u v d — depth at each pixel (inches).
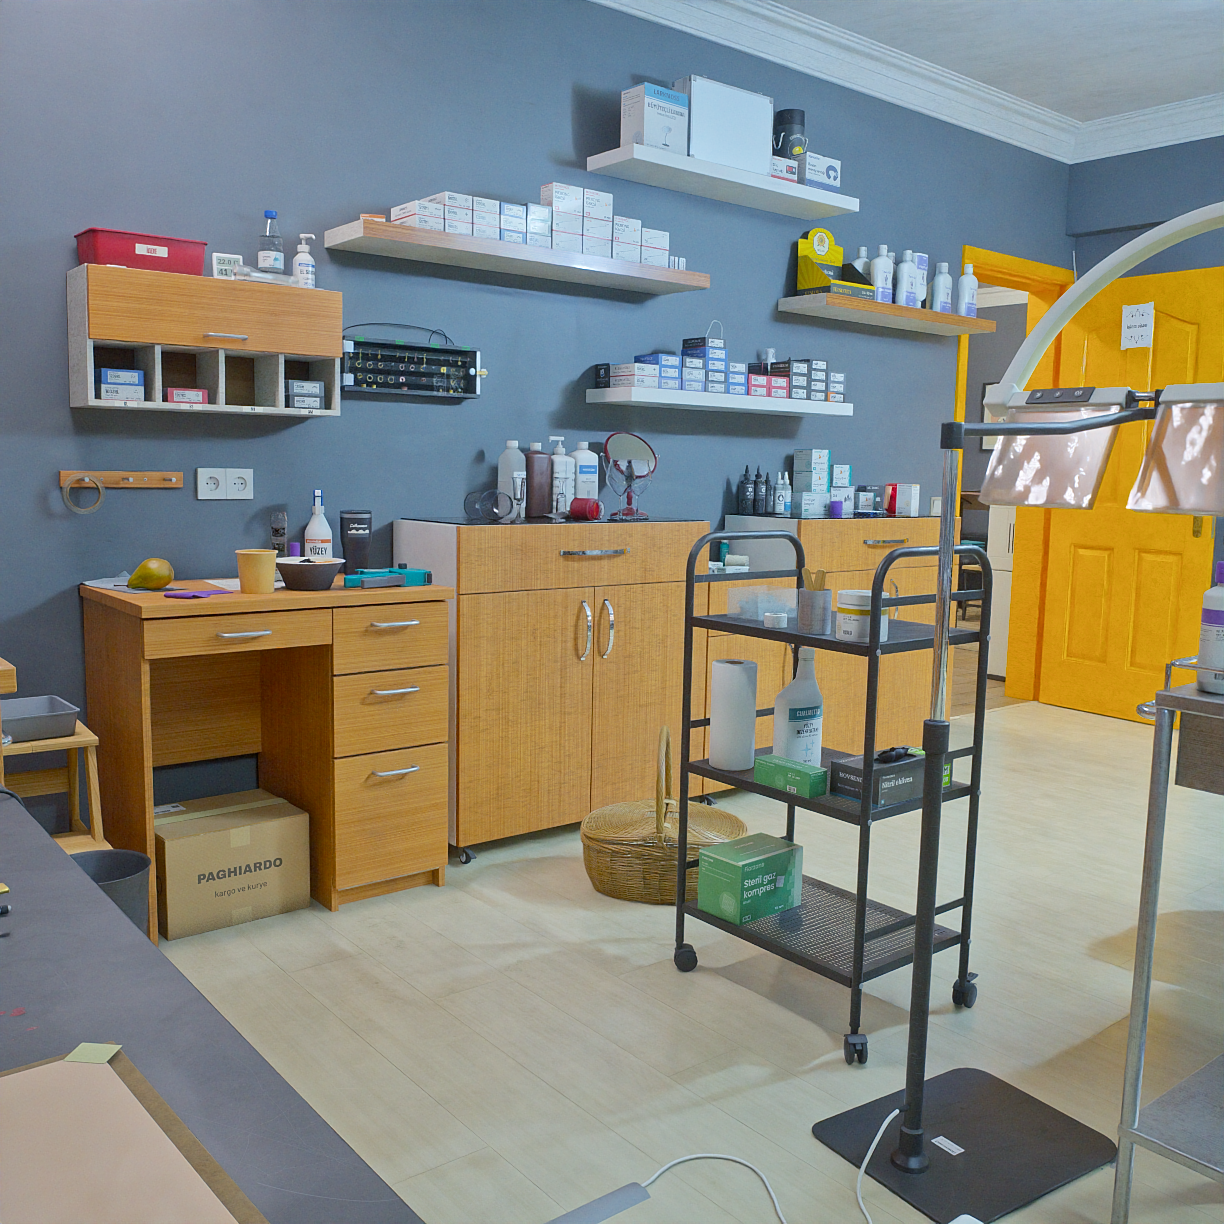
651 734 142.71
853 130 176.53
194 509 120.27
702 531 144.44
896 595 168.04
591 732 136.92
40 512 110.99
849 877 126.96
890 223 184.15
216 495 121.13
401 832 117.04
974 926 113.72
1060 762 179.68
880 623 83.42
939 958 106.04
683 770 100.25
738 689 96.65
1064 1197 70.74
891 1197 70.59
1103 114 201.34
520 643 129.01
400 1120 77.95
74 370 109.54
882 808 87.40
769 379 158.85
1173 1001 97.82
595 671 136.12
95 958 28.87
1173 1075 85.54
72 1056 23.22
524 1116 78.82
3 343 107.37
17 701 108.17
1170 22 159.18
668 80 153.16
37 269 108.49
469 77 134.75
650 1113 79.53
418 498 136.59
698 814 124.27
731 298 164.38
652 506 159.31
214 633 102.86
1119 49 170.14
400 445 134.37
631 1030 91.35
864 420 185.18
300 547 128.04
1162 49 169.48
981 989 99.72
